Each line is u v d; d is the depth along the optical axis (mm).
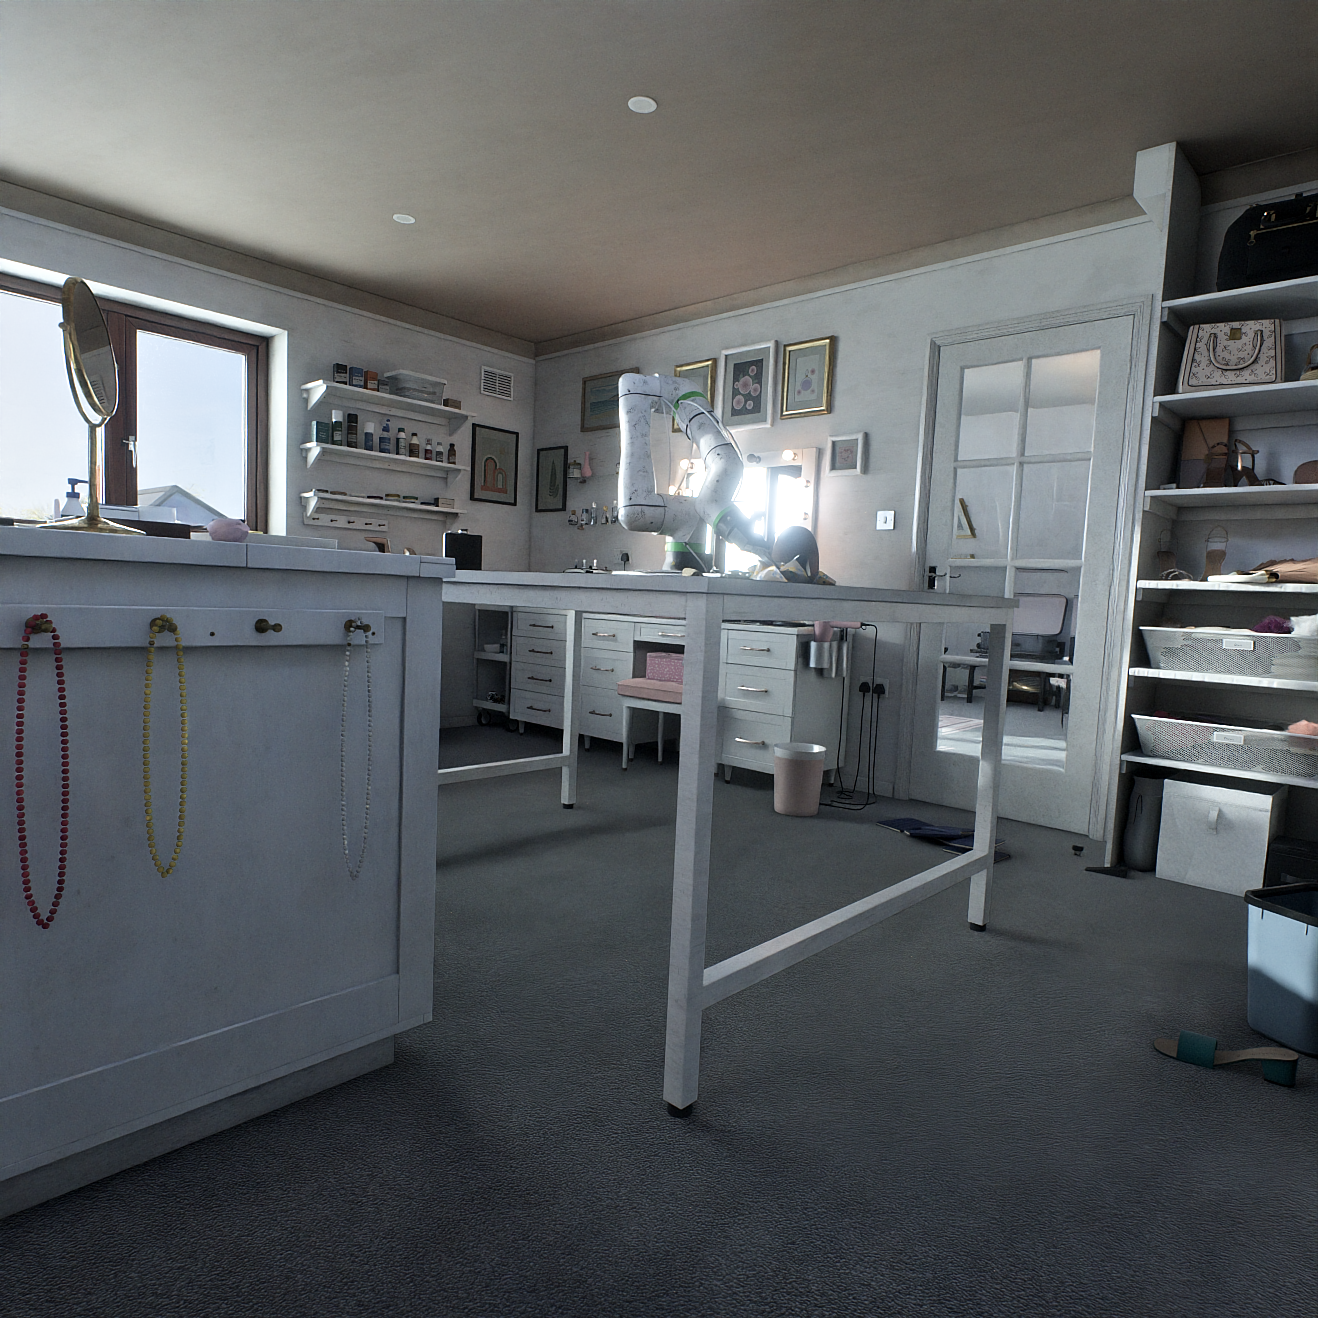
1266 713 3030
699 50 2469
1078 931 2420
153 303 4111
